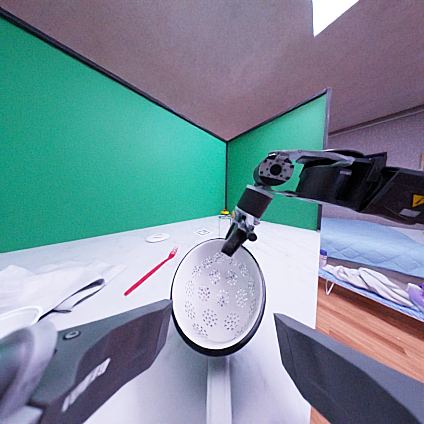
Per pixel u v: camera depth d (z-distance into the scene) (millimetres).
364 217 1848
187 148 944
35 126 448
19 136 426
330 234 1210
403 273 852
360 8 720
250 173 1084
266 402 120
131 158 675
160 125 782
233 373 139
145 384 131
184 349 161
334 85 1218
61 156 496
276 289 266
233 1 699
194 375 138
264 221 987
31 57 434
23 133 431
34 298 207
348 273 923
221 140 1244
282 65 1037
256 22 782
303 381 53
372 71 1079
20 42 418
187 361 149
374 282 827
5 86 403
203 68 1068
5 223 416
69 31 835
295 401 121
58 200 497
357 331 735
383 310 874
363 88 1248
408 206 115
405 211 117
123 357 51
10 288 202
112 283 279
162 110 786
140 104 693
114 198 630
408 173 111
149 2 706
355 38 856
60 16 765
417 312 700
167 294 250
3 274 214
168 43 895
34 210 456
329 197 147
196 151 1012
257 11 736
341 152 141
